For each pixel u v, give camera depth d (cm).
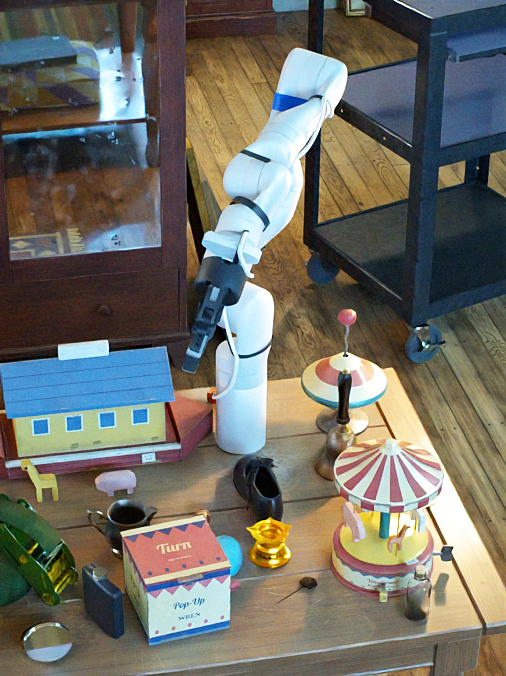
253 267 519.2
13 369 293.9
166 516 289.8
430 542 275.9
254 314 289.5
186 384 462.8
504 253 489.2
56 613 267.1
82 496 293.9
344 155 588.9
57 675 254.6
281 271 517.3
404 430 312.6
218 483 297.9
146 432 300.7
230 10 680.6
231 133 603.3
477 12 420.8
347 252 488.1
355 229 500.3
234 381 295.8
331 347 480.2
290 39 683.5
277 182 260.4
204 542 262.9
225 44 677.8
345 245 491.7
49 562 266.4
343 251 488.6
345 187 567.3
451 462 433.1
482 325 491.7
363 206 555.5
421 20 418.1
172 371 468.3
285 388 324.3
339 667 271.5
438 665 275.5
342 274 516.3
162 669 256.4
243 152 264.6
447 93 470.8
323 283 510.4
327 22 701.2
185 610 259.7
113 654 259.1
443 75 424.4
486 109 461.9
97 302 453.3
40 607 268.3
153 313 459.0
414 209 445.1
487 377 467.8
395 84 475.5
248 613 268.1
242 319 288.9
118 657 258.5
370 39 685.2
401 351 478.8
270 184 259.8
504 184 571.7
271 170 261.0
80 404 292.6
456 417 450.7
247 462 296.3
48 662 257.1
